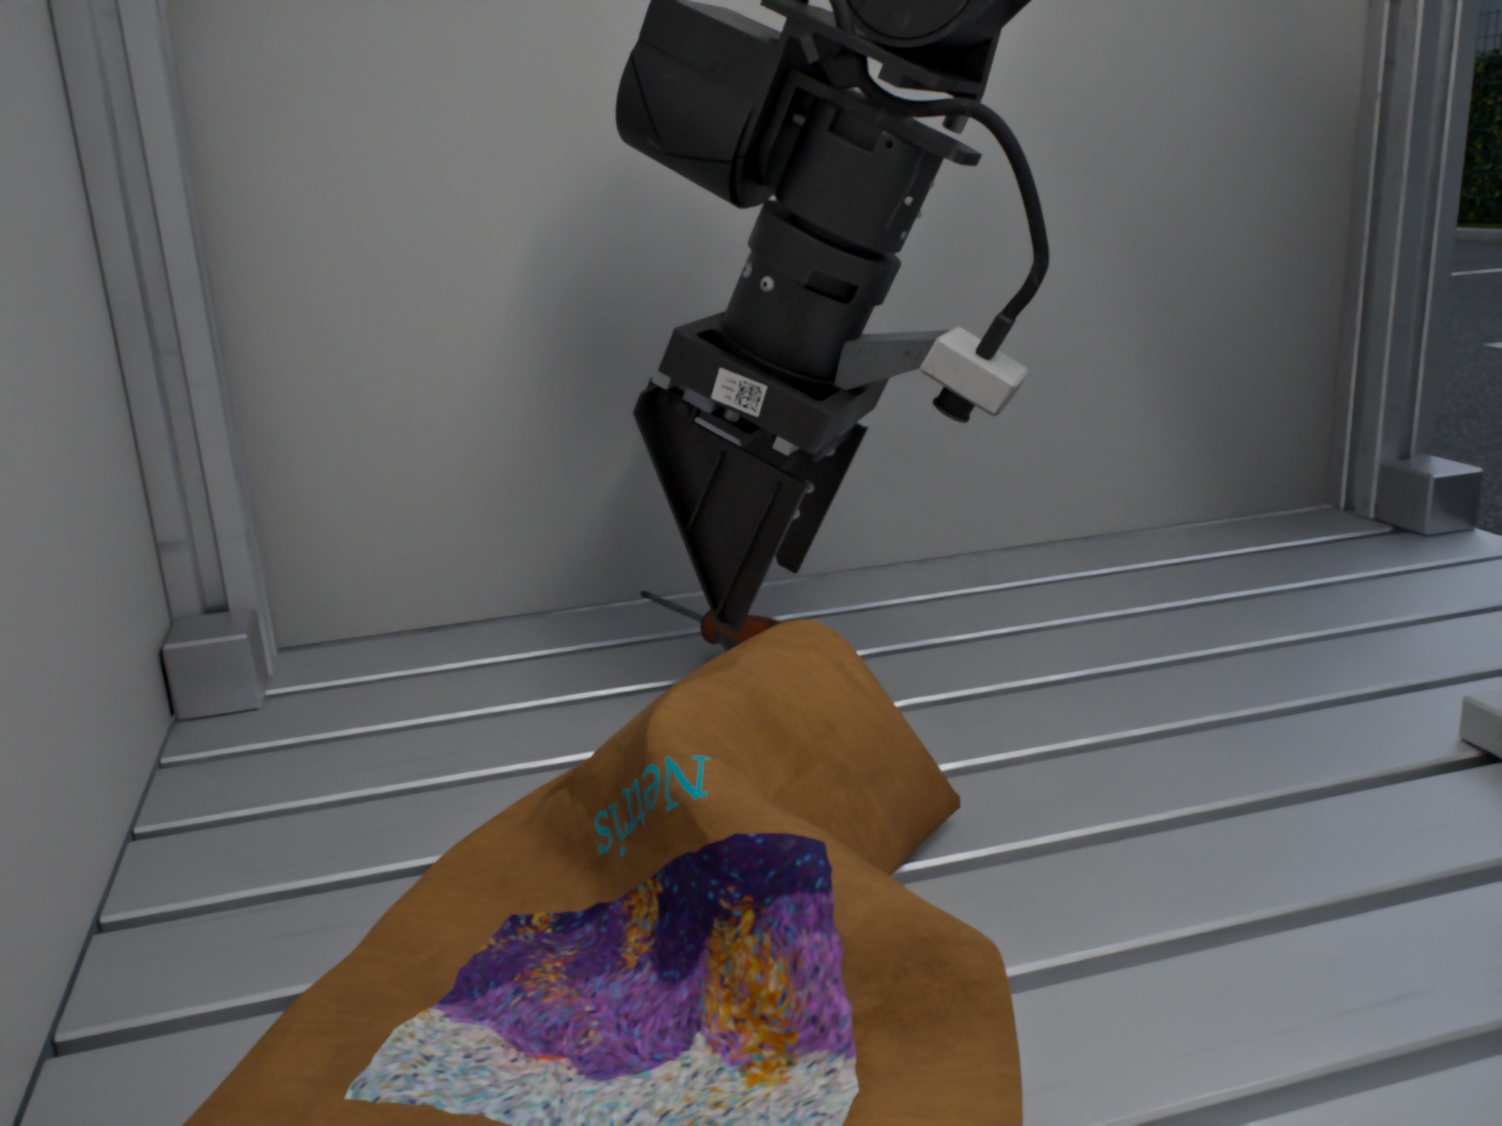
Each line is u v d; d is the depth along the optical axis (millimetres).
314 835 450
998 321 487
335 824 457
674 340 494
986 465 716
